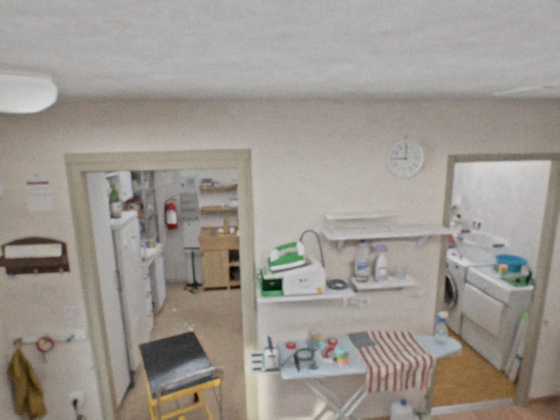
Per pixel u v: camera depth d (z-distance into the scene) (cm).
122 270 296.4
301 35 83.9
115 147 210.5
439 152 232.3
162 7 64.4
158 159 213.2
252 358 219.4
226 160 218.0
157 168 214.6
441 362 345.0
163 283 472.2
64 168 209.8
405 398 269.7
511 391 300.9
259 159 220.9
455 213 493.5
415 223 240.8
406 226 234.6
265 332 245.5
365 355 216.3
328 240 236.6
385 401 268.2
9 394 228.5
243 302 238.2
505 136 235.0
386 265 234.5
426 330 259.1
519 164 375.1
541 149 239.7
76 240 217.8
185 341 278.7
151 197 528.8
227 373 336.8
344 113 220.7
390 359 211.6
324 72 130.9
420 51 100.5
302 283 213.2
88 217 219.3
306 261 223.3
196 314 454.6
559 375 282.1
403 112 224.4
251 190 224.4
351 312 249.4
